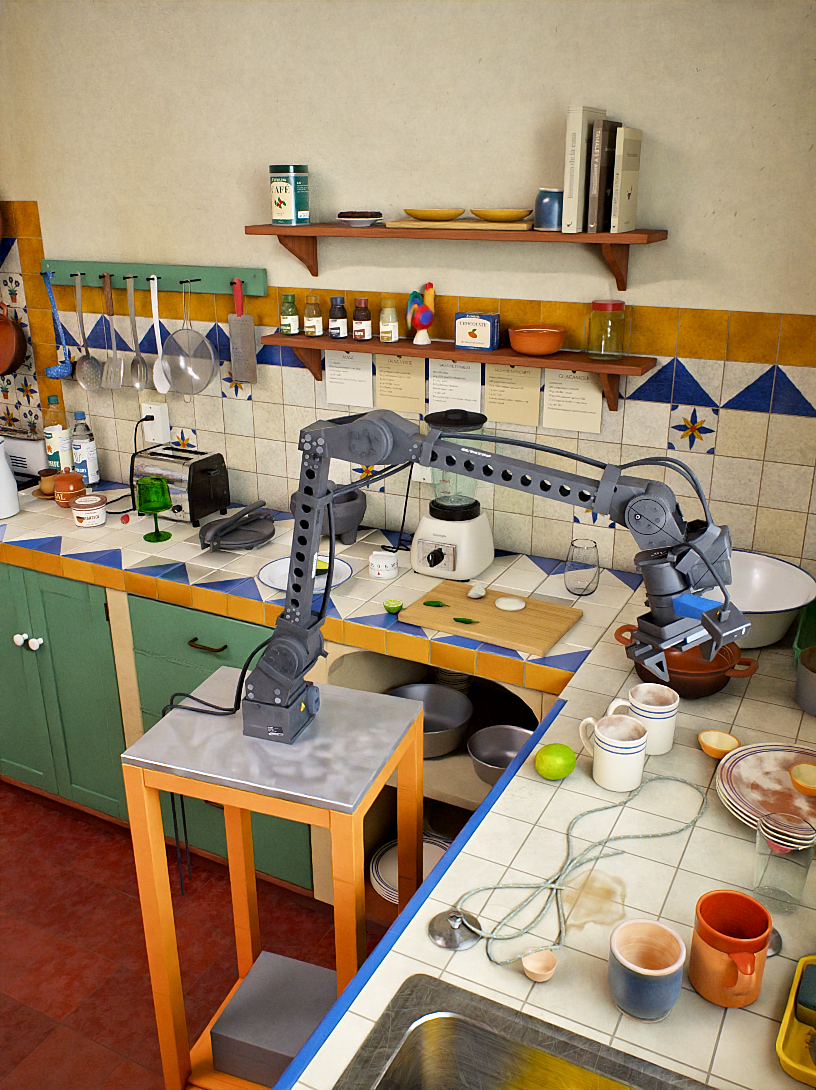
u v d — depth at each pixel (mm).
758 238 1959
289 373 2600
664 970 1055
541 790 1505
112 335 2790
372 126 2266
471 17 2081
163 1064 1778
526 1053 1067
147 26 2461
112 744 2629
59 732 2725
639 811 1453
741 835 1399
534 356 2153
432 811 2708
